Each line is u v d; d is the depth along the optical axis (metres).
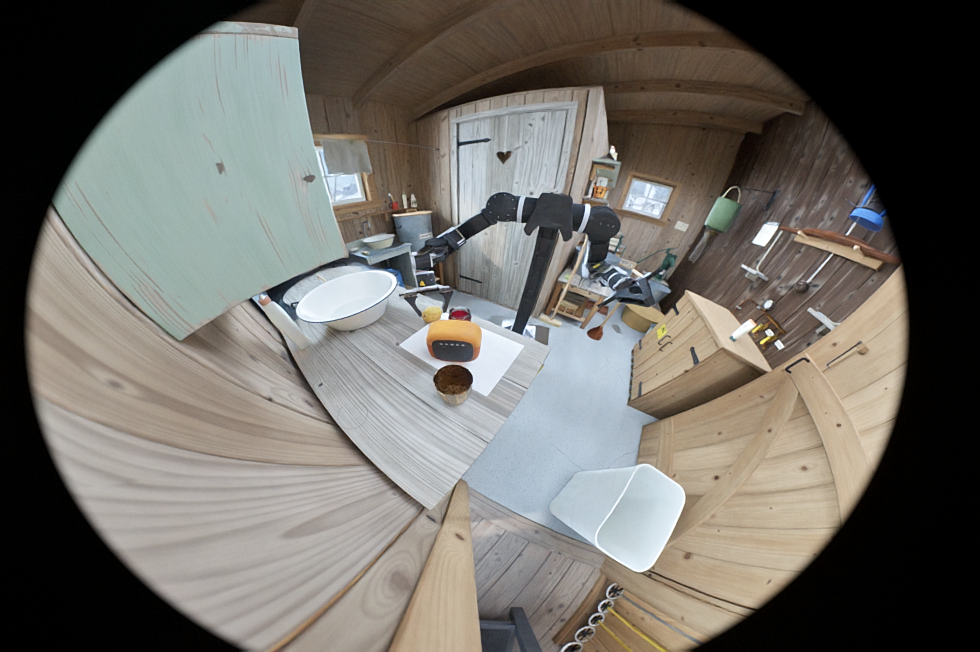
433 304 0.669
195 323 0.103
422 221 1.427
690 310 0.774
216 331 0.177
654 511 0.315
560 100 0.455
